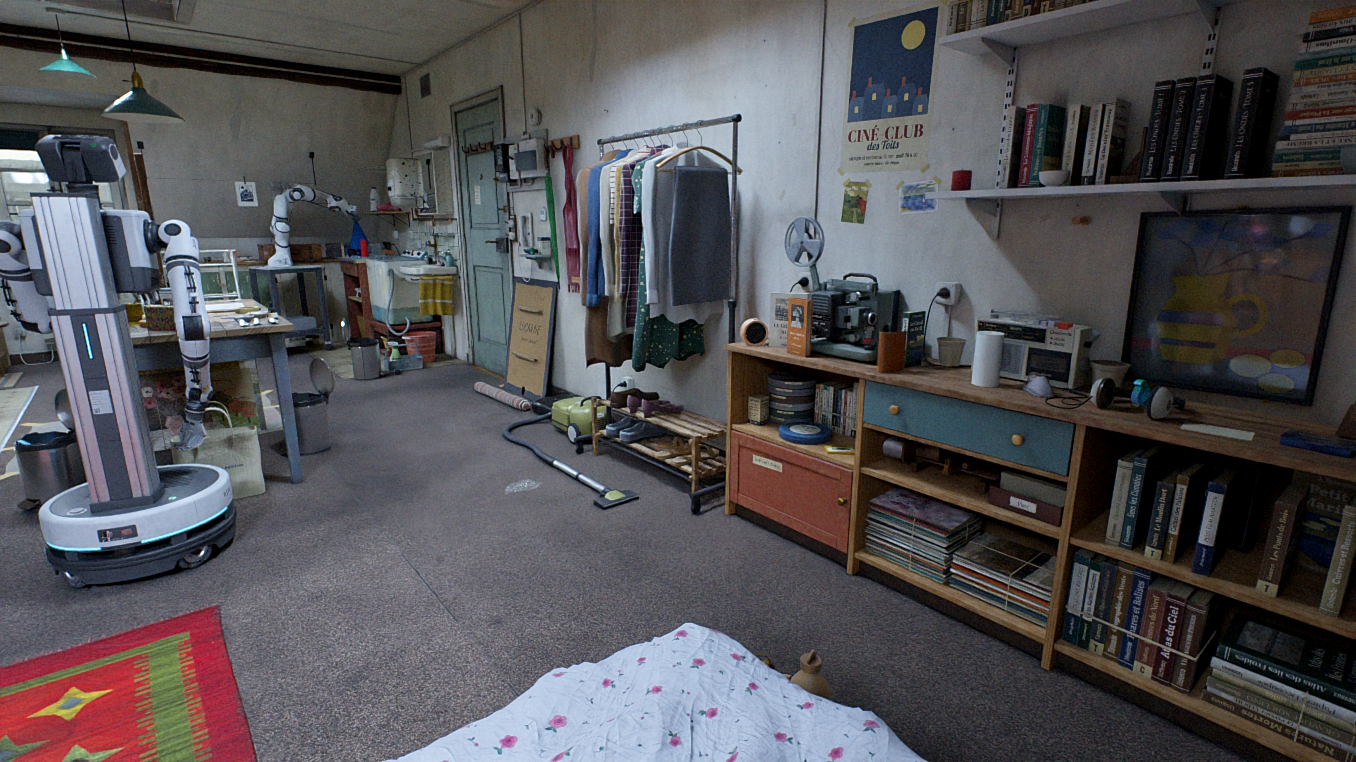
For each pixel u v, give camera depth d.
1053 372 1.851
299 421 3.373
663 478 3.104
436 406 4.339
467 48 4.803
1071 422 1.612
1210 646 1.629
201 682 1.716
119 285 2.134
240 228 6.425
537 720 1.034
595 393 4.117
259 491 2.926
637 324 2.828
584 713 1.069
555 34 3.858
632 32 3.304
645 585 2.183
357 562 2.333
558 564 2.319
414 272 5.377
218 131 5.606
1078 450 1.622
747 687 1.110
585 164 3.817
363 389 4.790
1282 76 1.508
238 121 5.618
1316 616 1.332
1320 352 1.514
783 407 2.586
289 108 5.737
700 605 2.068
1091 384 1.913
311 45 4.950
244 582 2.203
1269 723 1.442
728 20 2.794
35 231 2.021
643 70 3.281
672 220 2.623
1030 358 1.896
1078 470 1.629
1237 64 1.564
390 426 3.909
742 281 2.962
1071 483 1.646
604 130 3.618
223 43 4.894
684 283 2.711
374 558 2.361
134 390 2.145
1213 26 1.573
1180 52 1.643
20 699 1.656
